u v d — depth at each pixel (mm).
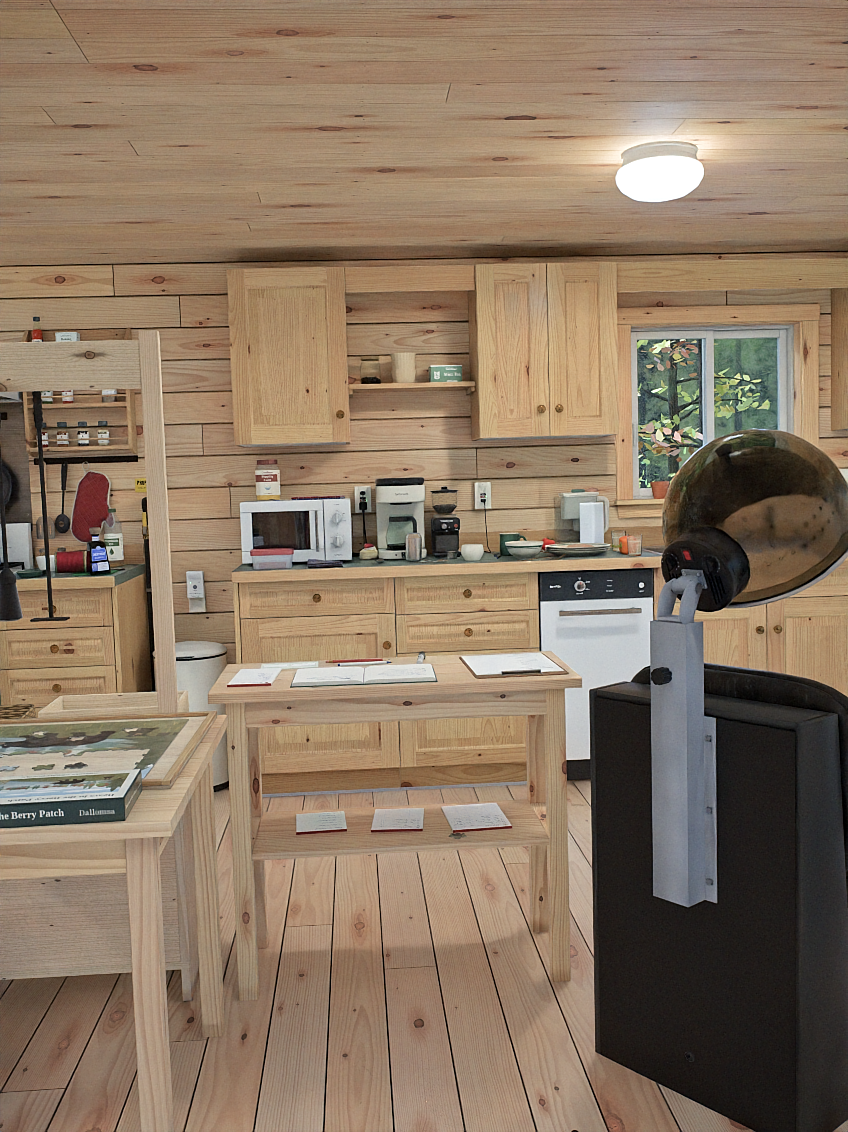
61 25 2222
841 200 3891
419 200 3709
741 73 2610
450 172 3380
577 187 3604
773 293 4798
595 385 4463
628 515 4822
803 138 3142
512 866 3461
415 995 2617
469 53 2435
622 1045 2275
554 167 3360
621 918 2249
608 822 2255
